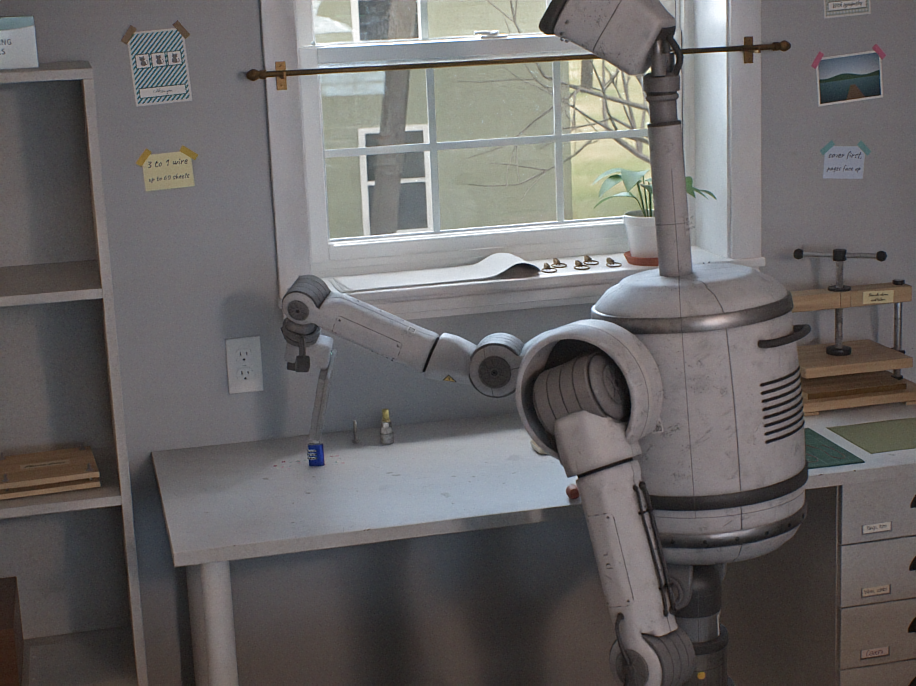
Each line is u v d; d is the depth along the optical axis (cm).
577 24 240.4
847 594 298.3
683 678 231.5
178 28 306.7
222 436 325.2
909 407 330.7
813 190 345.8
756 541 241.9
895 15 342.1
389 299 326.8
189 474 305.8
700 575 256.7
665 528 243.1
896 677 304.6
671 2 352.9
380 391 331.4
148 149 310.1
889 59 343.9
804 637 315.0
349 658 341.8
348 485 294.9
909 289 336.2
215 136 312.7
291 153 315.5
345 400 329.9
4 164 303.3
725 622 354.8
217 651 273.6
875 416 325.2
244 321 321.5
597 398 228.9
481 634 348.1
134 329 316.5
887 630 302.0
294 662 338.9
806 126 342.4
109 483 295.5
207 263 317.3
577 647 354.4
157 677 332.3
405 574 341.0
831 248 349.6
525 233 352.0
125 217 311.7
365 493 289.9
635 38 241.1
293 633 337.5
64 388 314.6
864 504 295.2
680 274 248.3
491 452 311.7
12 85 300.8
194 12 307.0
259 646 336.3
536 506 278.8
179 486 298.6
